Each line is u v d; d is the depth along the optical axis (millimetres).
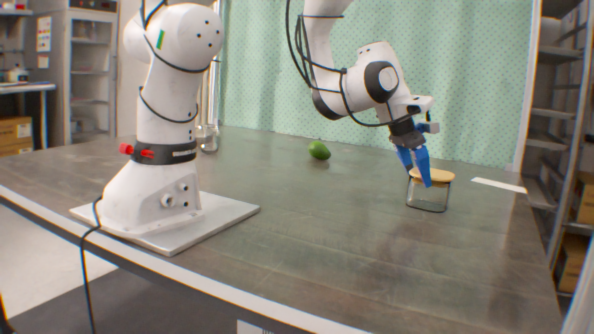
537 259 686
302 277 590
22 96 3143
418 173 935
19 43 3006
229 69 1974
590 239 1964
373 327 476
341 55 1728
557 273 1852
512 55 1416
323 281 583
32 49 2974
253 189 1003
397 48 1622
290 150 1519
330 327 487
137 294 1438
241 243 690
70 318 1221
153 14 655
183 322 1307
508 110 1459
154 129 695
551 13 1798
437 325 482
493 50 1448
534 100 2094
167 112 690
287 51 1835
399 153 994
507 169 1459
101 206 759
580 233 2089
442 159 1582
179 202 723
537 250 727
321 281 582
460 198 1056
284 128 1906
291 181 1101
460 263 664
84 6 2858
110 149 1310
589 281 344
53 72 2880
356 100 822
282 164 1288
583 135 1610
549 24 1980
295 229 771
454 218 893
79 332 1160
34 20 2913
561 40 1812
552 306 522
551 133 2013
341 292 555
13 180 889
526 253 712
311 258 655
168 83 668
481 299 547
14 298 1596
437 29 1535
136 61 3230
